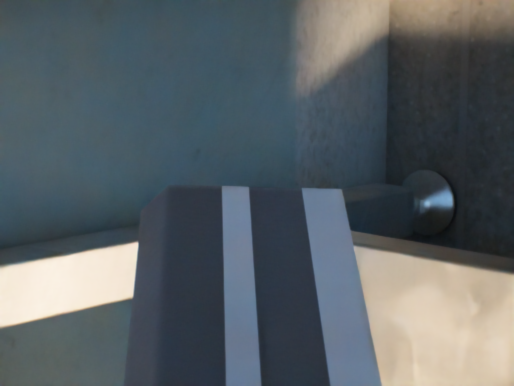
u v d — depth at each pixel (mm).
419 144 1175
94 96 953
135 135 984
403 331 883
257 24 1064
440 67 1151
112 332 990
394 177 1198
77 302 871
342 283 90
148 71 987
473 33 1125
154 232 97
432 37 1154
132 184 988
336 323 85
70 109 938
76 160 947
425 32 1158
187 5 1007
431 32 1154
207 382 79
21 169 914
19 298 837
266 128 1085
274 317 86
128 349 85
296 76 1104
